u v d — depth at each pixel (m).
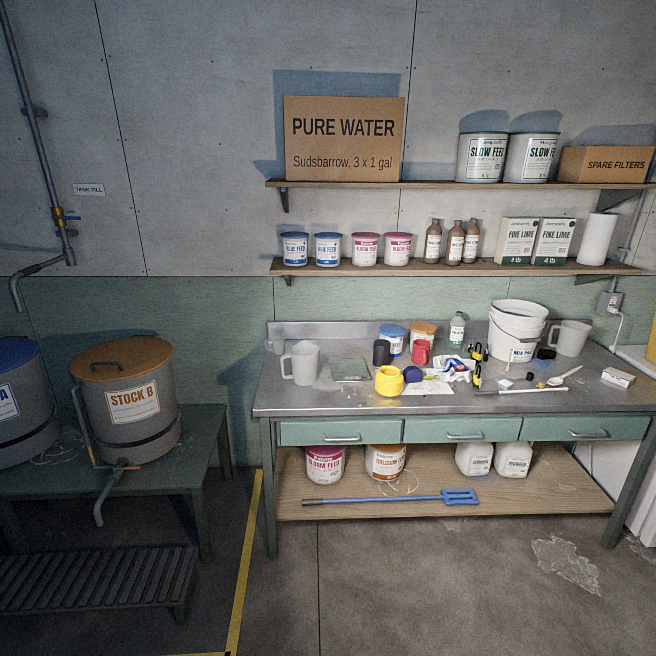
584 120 1.729
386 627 1.614
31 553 1.895
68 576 1.625
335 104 1.467
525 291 2.041
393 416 1.584
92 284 1.917
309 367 1.797
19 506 2.141
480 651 1.546
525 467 2.023
